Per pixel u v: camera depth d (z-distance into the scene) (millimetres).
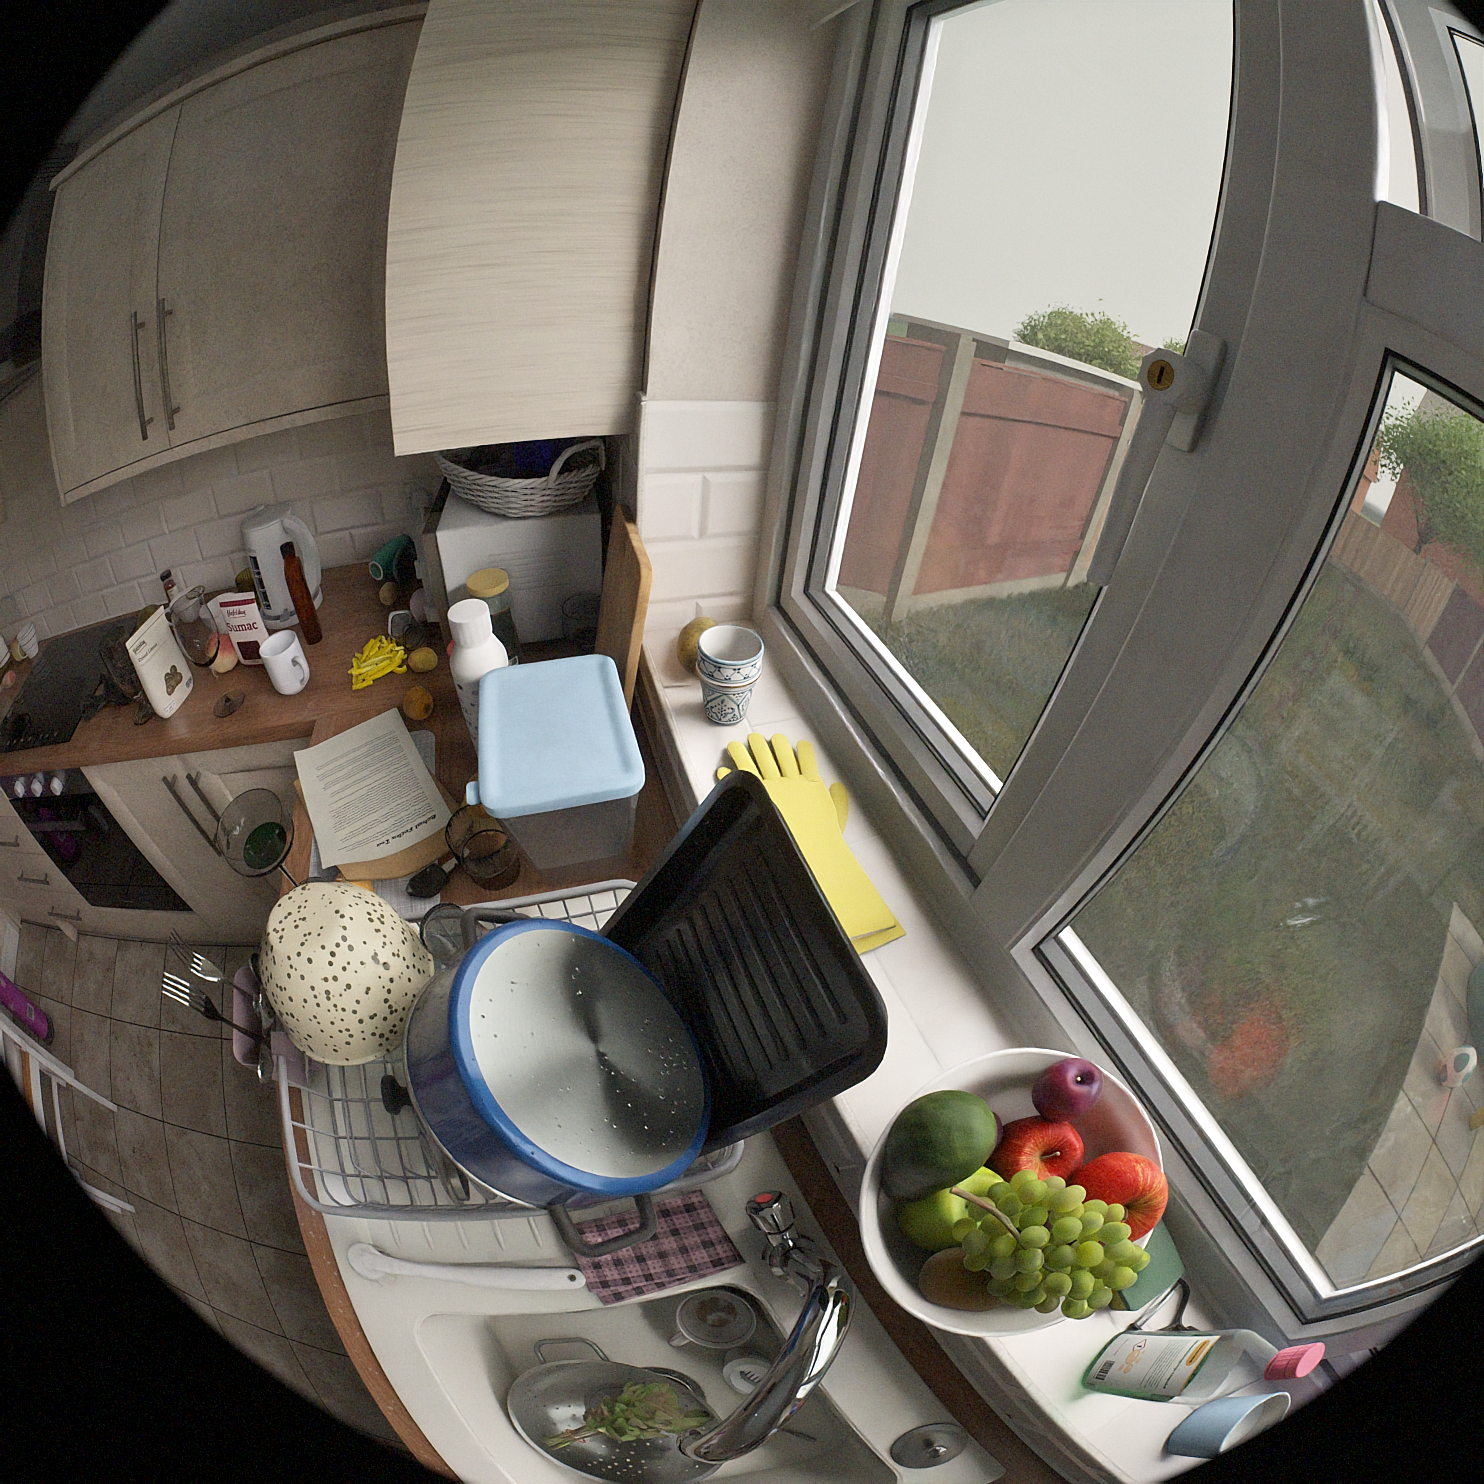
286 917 292
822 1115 390
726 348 640
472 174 397
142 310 326
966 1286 170
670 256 541
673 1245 293
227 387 539
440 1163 207
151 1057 425
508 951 323
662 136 461
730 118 454
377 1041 286
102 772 468
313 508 985
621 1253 274
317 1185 204
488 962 301
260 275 472
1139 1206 188
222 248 389
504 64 320
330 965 280
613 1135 258
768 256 586
